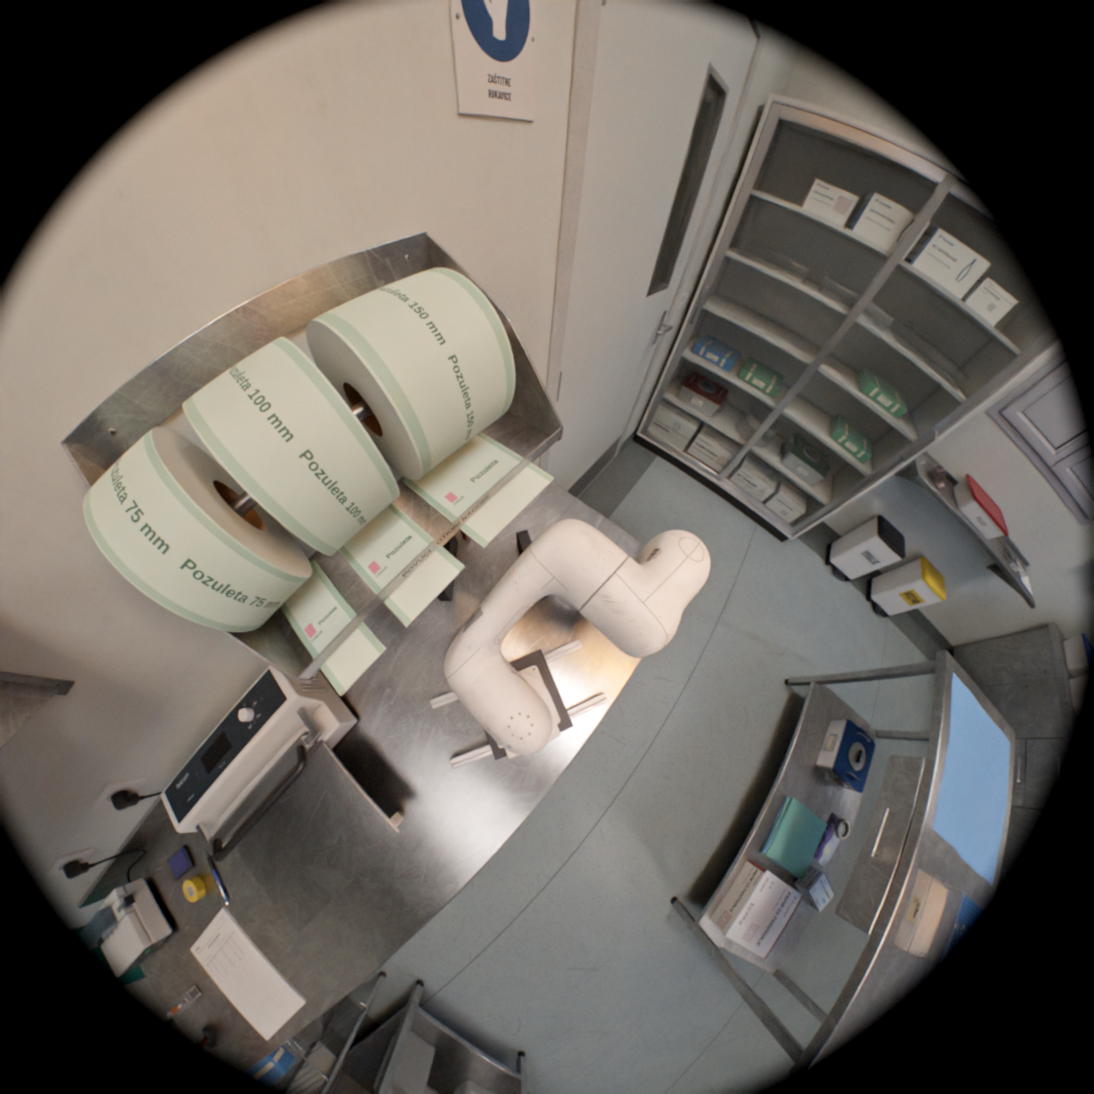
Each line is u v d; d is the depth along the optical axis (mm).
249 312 195
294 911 306
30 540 115
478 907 937
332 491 207
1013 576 646
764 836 872
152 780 338
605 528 757
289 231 174
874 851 420
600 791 1182
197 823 326
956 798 363
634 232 545
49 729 156
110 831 261
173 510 132
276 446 166
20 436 85
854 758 877
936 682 557
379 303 196
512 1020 660
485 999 714
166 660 304
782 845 809
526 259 408
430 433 254
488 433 429
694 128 365
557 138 258
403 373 208
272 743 421
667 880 974
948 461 876
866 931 292
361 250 234
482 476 388
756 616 1549
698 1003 642
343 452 199
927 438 753
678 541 277
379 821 399
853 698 1292
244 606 189
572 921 907
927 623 1404
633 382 1330
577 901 952
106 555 109
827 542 1793
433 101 151
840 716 1073
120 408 147
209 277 151
